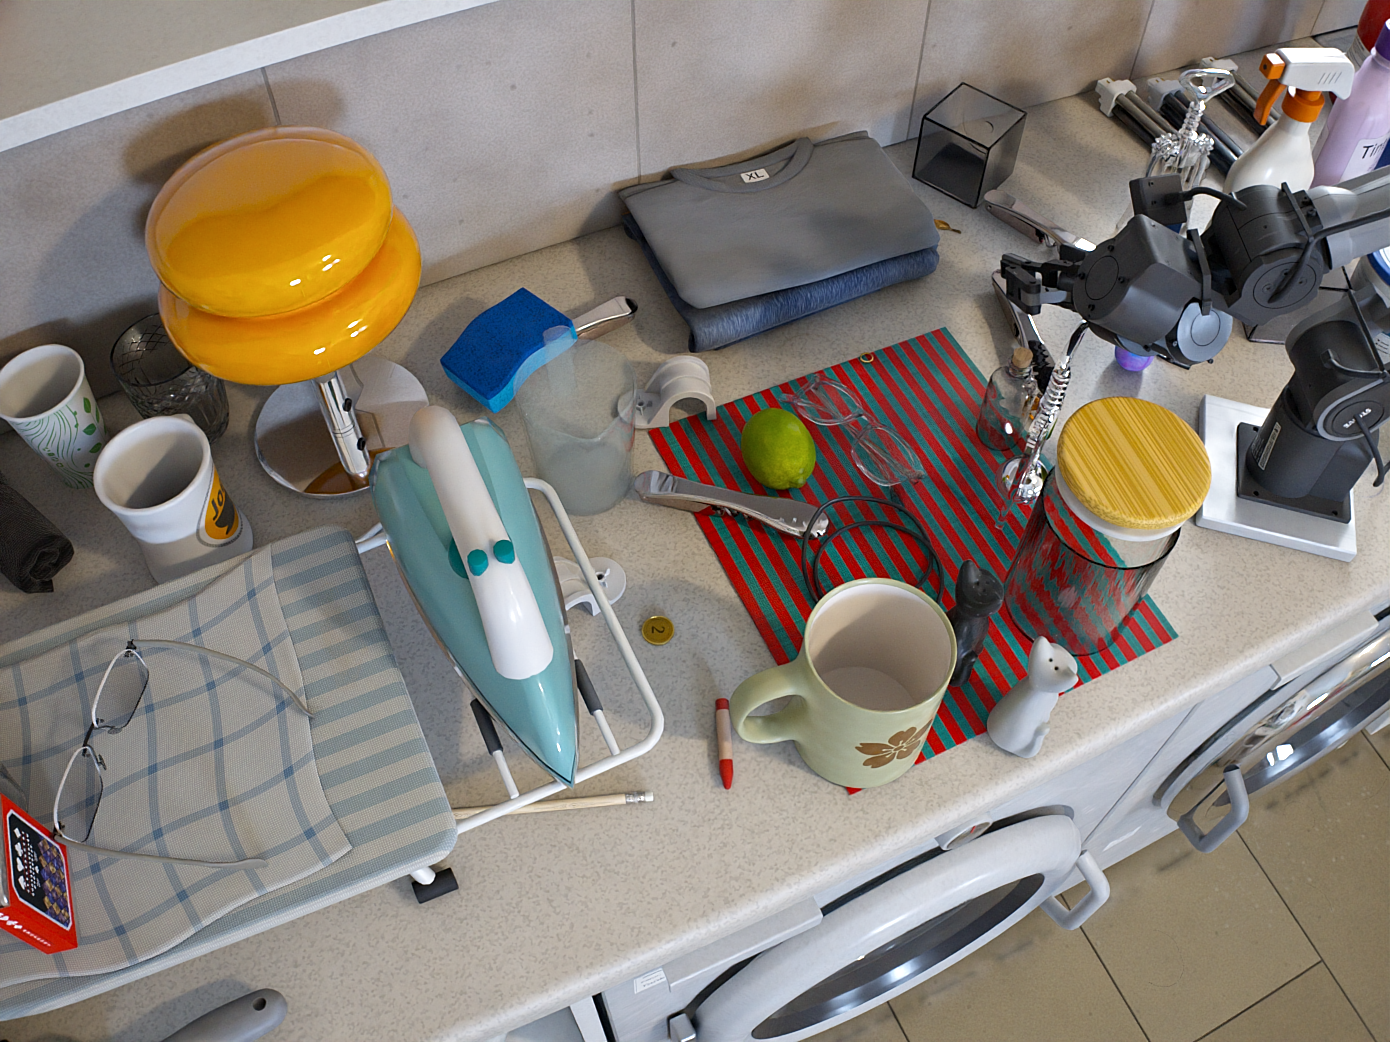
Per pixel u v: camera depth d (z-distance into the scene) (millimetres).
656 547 935
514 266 1112
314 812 724
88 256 907
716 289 1001
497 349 992
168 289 770
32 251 879
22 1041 711
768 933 897
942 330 1064
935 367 1039
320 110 904
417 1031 726
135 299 960
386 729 757
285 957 751
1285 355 1057
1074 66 1236
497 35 922
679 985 884
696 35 1005
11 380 909
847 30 1070
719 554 929
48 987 656
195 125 864
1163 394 1027
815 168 1110
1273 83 946
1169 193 807
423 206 1023
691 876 787
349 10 601
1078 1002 1580
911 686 849
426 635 890
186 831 715
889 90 1152
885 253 1036
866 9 1059
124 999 731
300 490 956
